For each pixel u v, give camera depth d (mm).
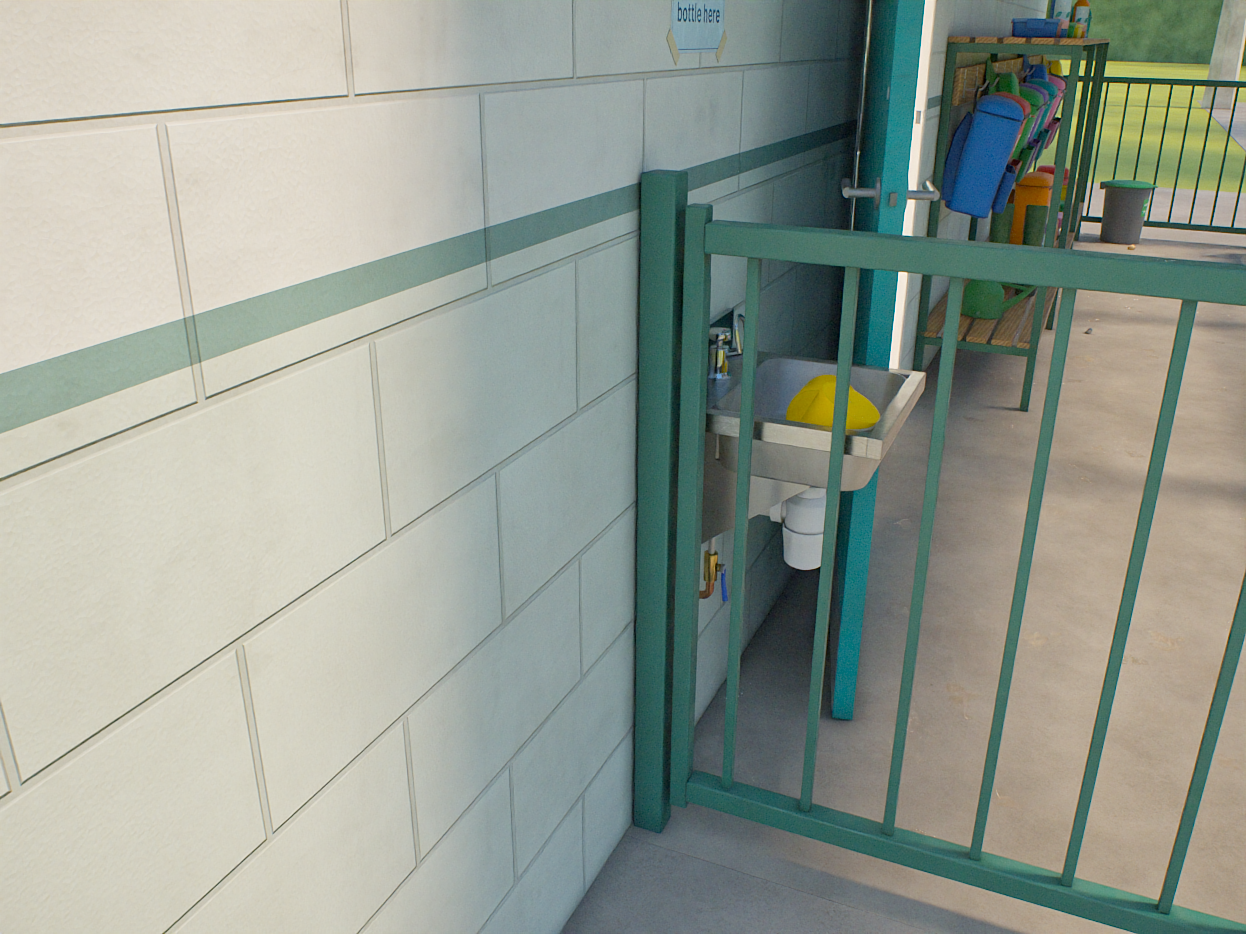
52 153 623
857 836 1617
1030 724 2066
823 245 1327
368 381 940
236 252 771
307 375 865
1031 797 1867
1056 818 1816
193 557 781
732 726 1658
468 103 1012
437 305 1020
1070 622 2426
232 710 846
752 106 1776
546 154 1166
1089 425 3651
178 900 822
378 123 895
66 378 657
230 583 821
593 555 1465
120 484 709
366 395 941
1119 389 4026
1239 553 2754
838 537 2291
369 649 1008
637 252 1436
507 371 1165
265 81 769
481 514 1163
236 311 781
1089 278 1213
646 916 1611
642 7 1327
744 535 1533
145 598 745
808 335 2380
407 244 960
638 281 1455
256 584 849
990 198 3626
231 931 886
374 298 929
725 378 1672
